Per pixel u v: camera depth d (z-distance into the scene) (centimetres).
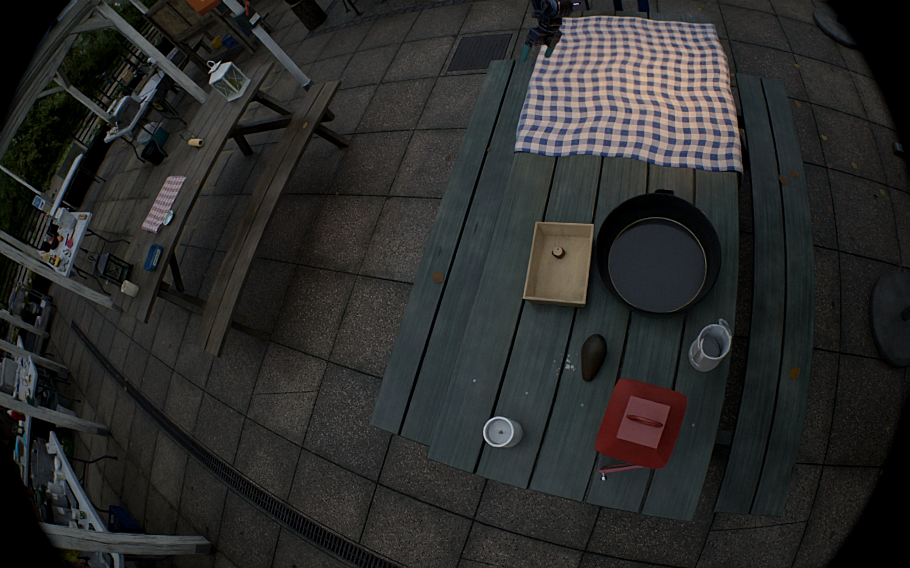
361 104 296.1
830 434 115.1
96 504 277.4
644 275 104.0
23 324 416.4
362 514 184.5
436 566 162.4
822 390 124.0
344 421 206.8
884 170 131.3
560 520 152.7
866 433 104.7
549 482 95.0
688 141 111.8
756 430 100.6
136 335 319.5
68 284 281.7
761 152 128.7
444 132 252.1
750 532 116.9
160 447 257.1
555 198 122.5
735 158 103.2
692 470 82.2
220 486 222.3
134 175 471.4
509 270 119.9
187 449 244.4
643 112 121.2
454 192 175.2
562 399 101.7
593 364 97.0
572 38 144.7
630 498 85.8
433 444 109.7
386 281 227.5
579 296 108.9
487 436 96.7
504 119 180.1
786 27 183.9
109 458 285.4
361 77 311.7
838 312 130.4
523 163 131.1
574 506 152.9
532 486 96.1
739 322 152.1
